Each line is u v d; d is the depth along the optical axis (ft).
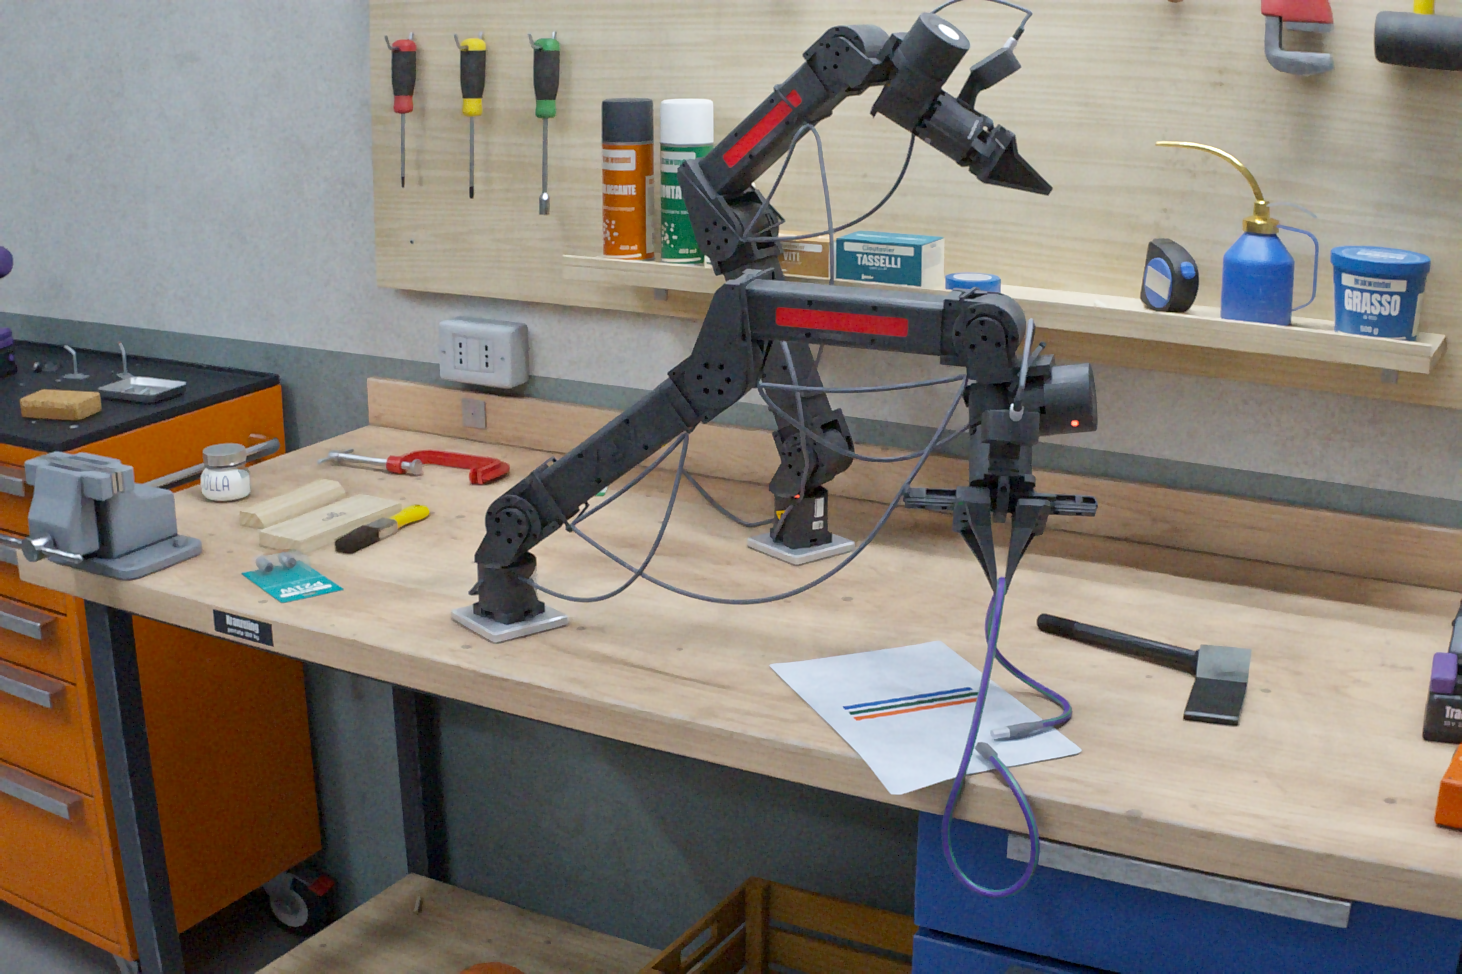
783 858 8.052
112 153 9.052
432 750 8.813
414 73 7.741
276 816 9.085
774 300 5.328
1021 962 5.104
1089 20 6.299
